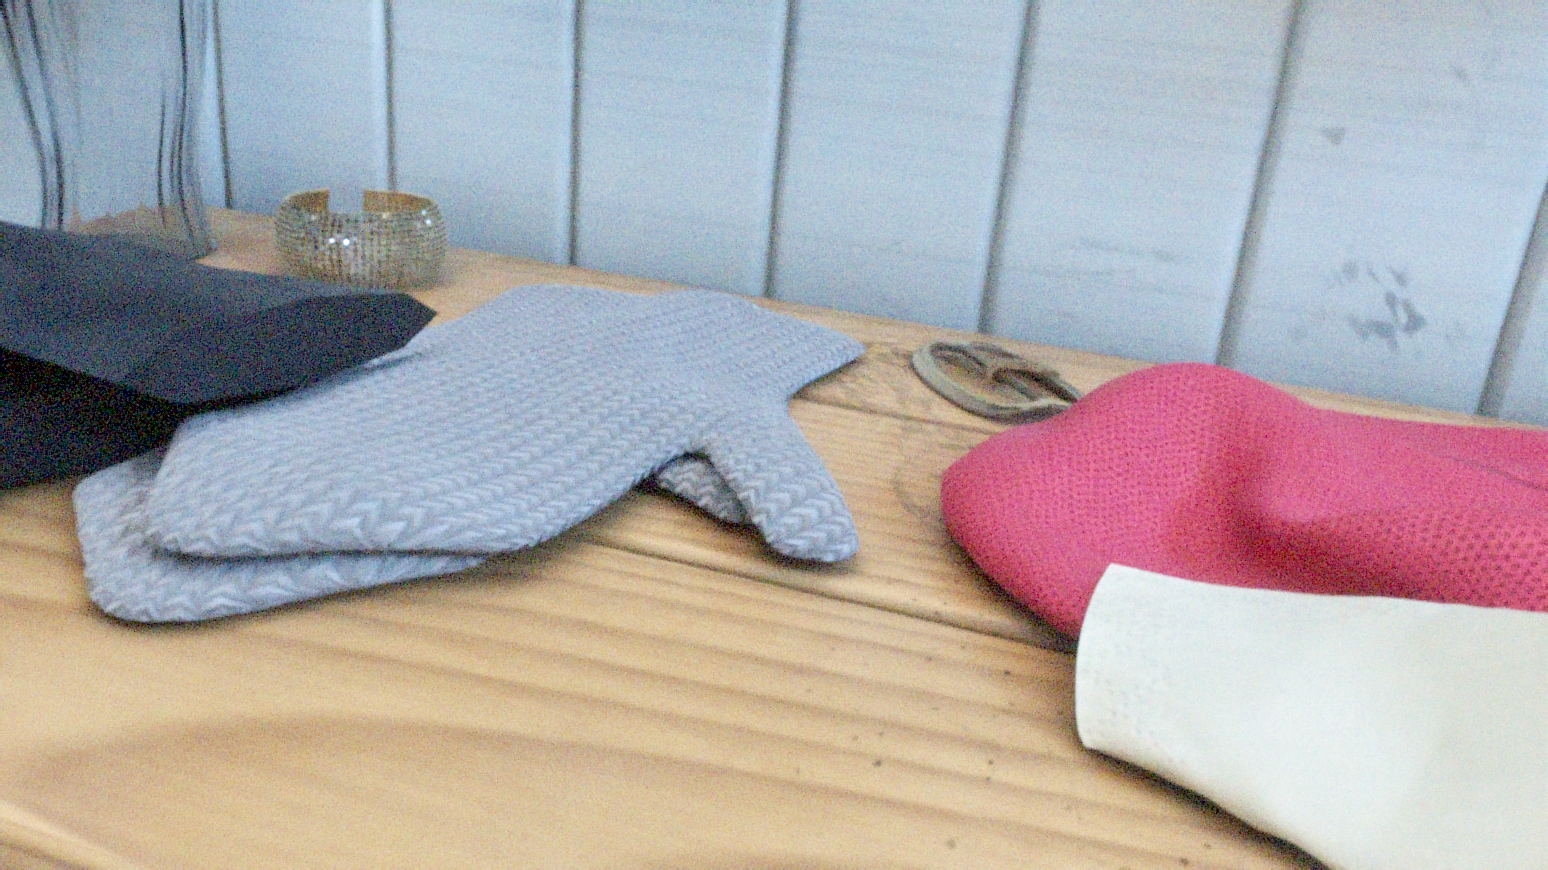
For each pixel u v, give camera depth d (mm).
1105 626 229
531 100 526
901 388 408
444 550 243
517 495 265
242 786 185
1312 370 460
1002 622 259
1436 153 425
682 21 495
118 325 258
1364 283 445
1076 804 200
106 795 181
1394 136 428
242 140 579
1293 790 190
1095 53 450
